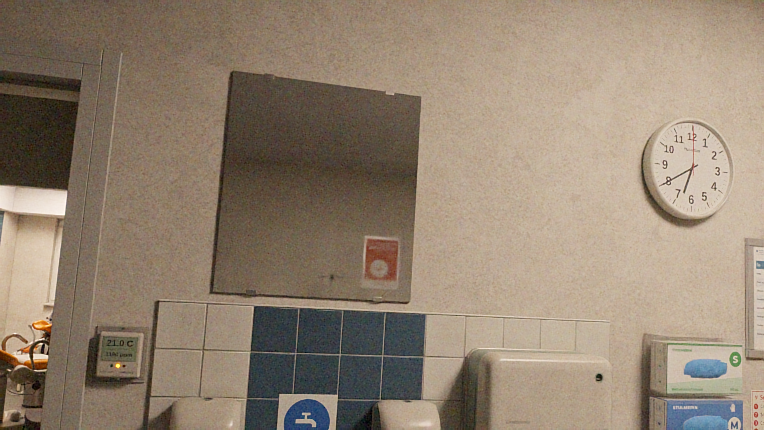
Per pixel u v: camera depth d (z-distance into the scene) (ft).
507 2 4.957
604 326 4.857
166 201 4.128
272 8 4.450
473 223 4.685
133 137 4.114
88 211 3.960
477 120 4.781
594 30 5.146
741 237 5.326
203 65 4.282
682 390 4.733
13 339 25.756
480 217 4.705
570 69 5.046
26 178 9.798
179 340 4.036
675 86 5.304
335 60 4.533
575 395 4.265
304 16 4.506
